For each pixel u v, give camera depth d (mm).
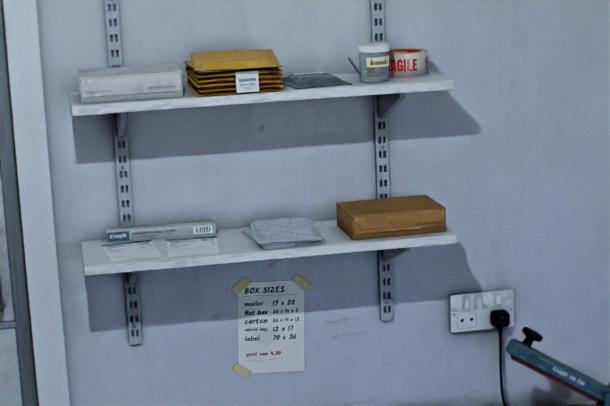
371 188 3107
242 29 2980
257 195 3065
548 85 3127
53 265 3002
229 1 2962
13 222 3037
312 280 3130
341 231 2989
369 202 3017
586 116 3158
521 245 3199
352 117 3064
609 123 3172
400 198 3042
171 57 2967
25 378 3121
